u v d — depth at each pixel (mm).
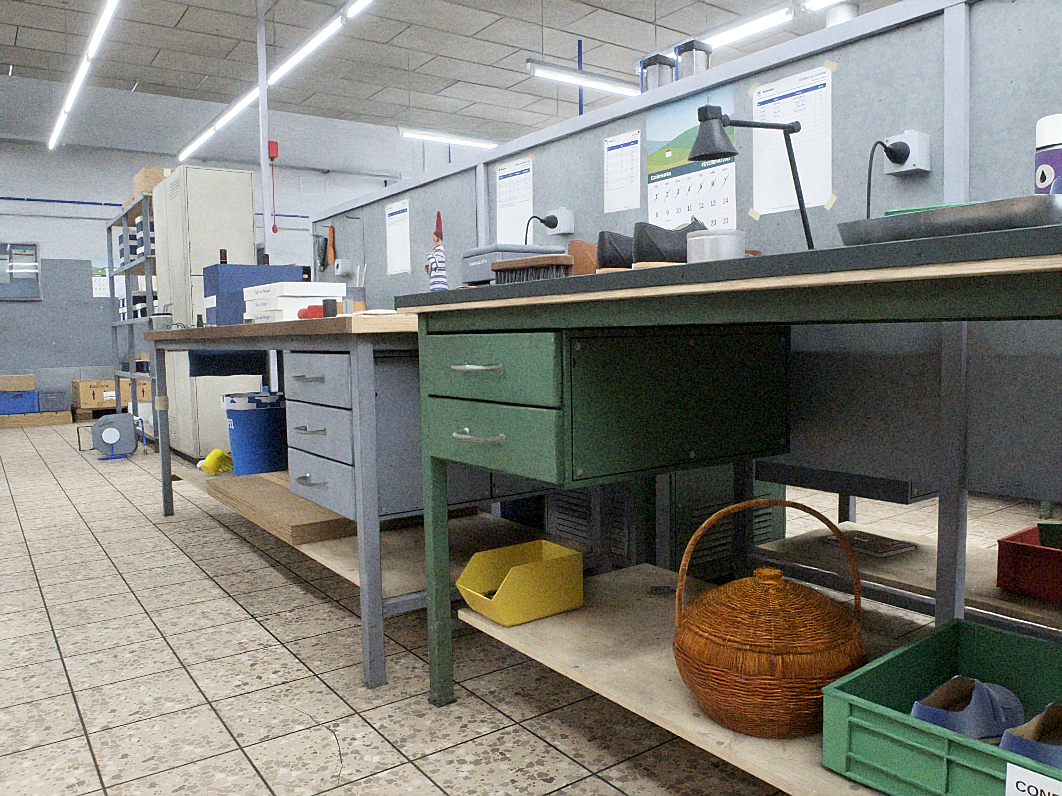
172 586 2637
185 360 5050
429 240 3154
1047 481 1395
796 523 3348
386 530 2499
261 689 1848
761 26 4657
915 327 1578
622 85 6549
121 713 1728
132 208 6213
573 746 1570
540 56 8135
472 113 10212
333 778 1465
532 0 6741
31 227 8383
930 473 1571
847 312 893
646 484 2086
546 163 2514
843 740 1048
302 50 5514
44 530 3448
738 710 1157
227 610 2396
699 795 1390
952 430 1512
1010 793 881
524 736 1613
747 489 2205
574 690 1820
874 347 1653
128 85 8672
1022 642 1222
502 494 2088
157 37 7321
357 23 7153
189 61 7994
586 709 1726
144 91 8907
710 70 1931
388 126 10745
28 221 8364
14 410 7825
